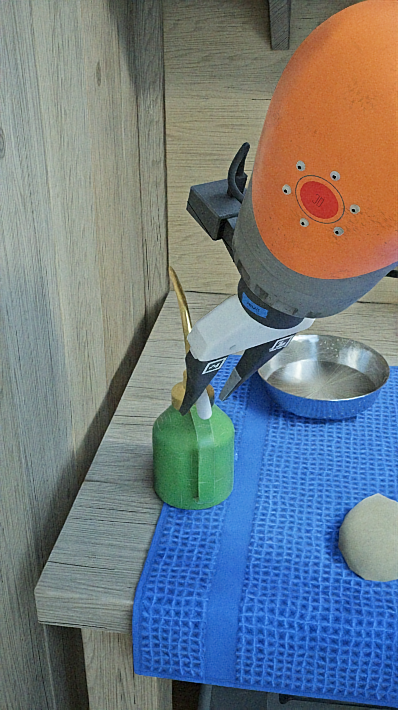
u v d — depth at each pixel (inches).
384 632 25.35
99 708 31.59
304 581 27.15
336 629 25.54
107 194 38.70
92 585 27.19
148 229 46.42
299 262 18.96
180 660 26.87
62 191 32.05
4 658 29.39
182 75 41.81
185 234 46.00
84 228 35.37
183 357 40.76
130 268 44.57
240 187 23.79
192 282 47.38
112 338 41.67
